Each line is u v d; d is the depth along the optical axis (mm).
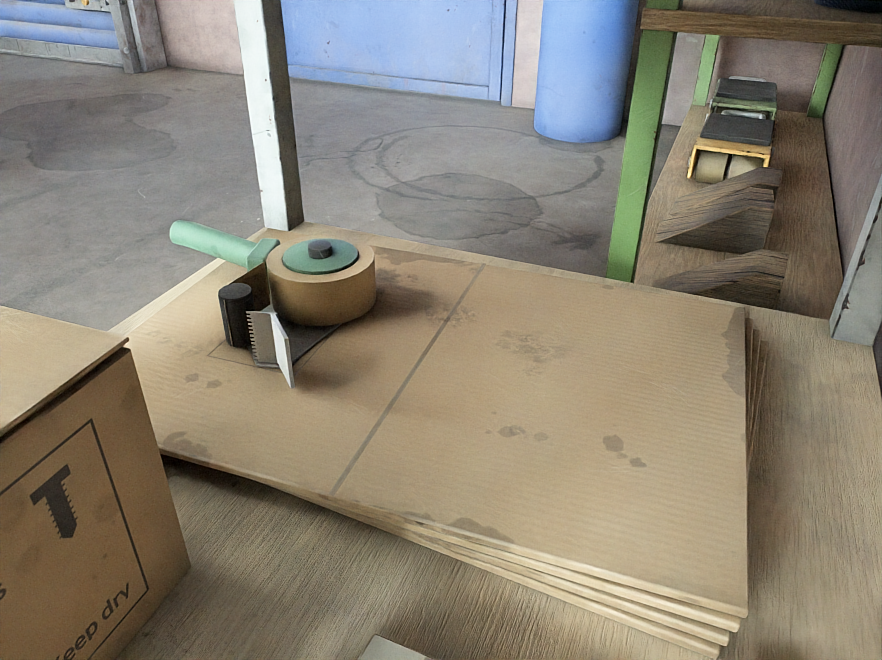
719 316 712
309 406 587
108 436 387
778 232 1237
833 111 1668
